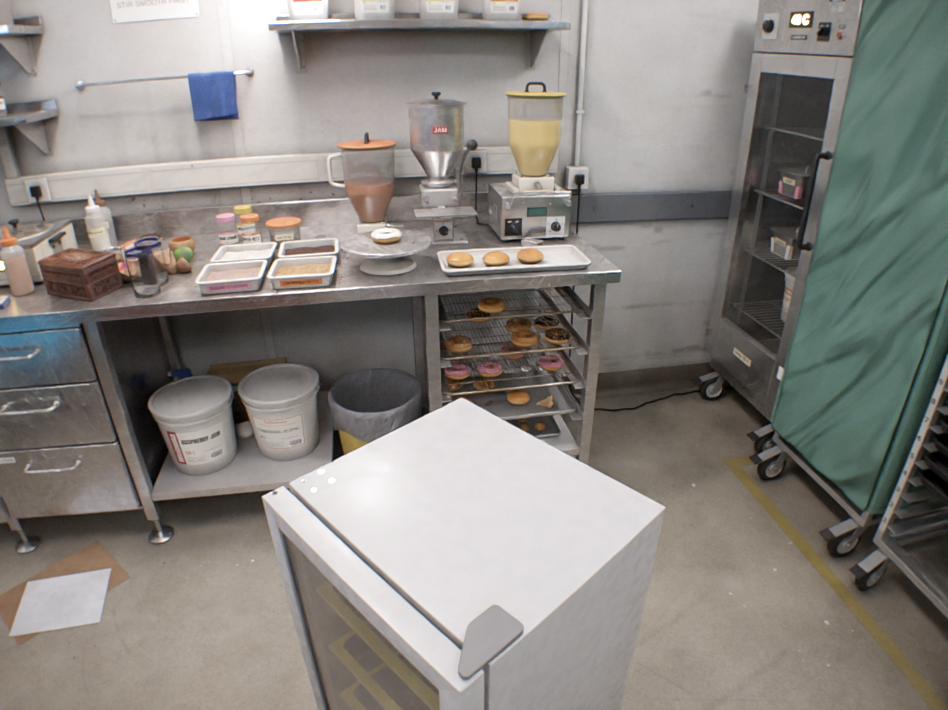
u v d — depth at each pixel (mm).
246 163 2101
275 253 1977
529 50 2156
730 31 2259
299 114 2105
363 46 2045
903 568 1652
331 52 2033
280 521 931
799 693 1488
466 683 668
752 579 1863
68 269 1572
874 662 1553
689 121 2398
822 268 1902
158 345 2202
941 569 1847
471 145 1830
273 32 1965
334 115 2131
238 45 1960
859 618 1696
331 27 1784
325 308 2456
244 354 2474
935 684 1466
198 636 1655
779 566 1908
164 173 2055
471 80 2170
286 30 1779
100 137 1992
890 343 1642
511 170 2306
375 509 937
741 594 1809
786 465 2399
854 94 1658
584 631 874
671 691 1519
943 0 1307
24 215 2045
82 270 1552
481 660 686
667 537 2046
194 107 1962
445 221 2016
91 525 2045
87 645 1593
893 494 1689
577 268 1827
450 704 691
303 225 2270
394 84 2124
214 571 1885
